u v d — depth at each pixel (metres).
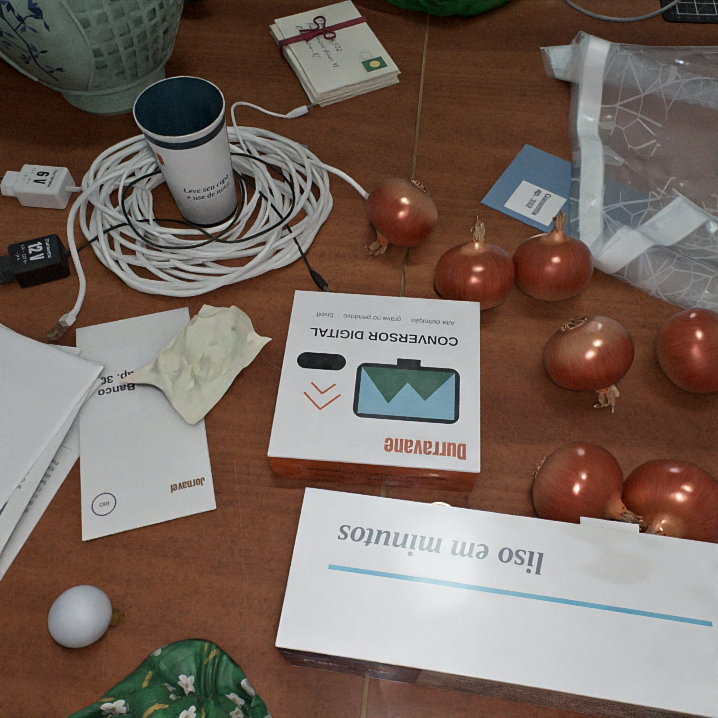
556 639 0.436
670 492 0.520
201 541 0.578
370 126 0.839
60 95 0.871
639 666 0.428
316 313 0.632
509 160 0.806
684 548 0.464
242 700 0.499
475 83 0.877
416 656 0.431
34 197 0.758
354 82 0.851
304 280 0.719
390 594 0.450
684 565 0.459
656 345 0.631
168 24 0.760
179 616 0.548
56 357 0.663
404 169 0.801
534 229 0.751
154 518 0.583
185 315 0.694
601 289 0.709
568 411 0.637
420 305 0.636
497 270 0.641
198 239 0.749
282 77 0.887
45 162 0.811
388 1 0.949
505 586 0.452
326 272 0.724
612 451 0.616
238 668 0.516
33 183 0.755
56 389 0.645
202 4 0.968
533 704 0.514
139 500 0.592
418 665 0.429
